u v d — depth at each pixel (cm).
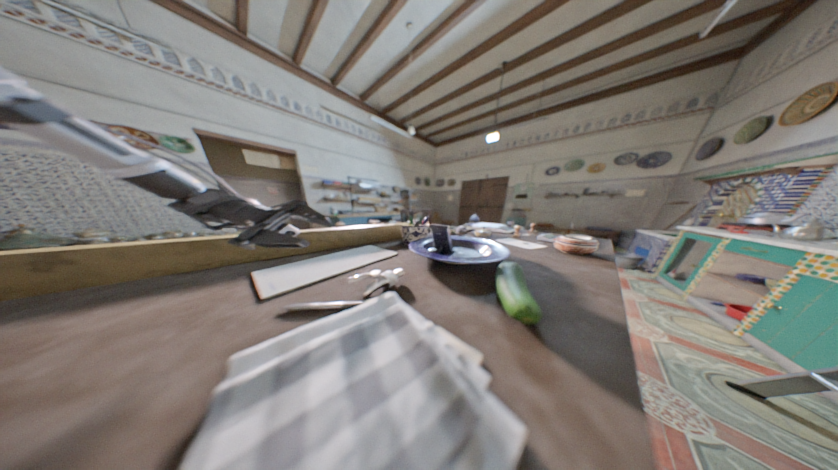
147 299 24.1
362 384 11.6
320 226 329.5
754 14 185.2
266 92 232.0
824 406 65.7
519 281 23.6
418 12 186.8
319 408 10.3
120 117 161.6
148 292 26.1
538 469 8.7
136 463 8.8
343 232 56.0
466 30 205.9
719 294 128.8
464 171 516.6
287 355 13.6
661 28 195.2
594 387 12.6
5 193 134.0
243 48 208.2
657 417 62.2
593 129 319.9
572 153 348.9
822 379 57.9
